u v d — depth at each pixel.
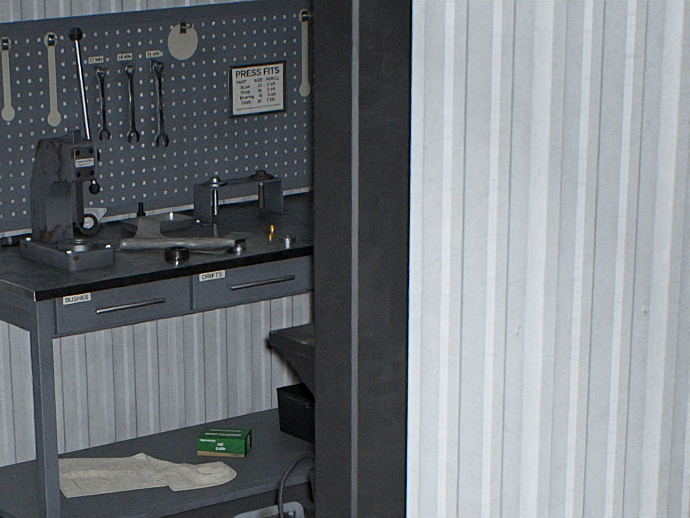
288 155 6.530
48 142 5.638
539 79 2.996
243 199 6.530
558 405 3.204
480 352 3.084
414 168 2.894
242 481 6.074
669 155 3.174
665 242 3.218
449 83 2.909
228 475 6.089
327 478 3.042
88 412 6.444
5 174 5.991
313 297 6.790
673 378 3.303
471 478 3.143
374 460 2.998
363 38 2.785
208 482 6.059
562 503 3.268
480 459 3.143
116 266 5.654
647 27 3.095
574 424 3.227
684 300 3.298
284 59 6.423
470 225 3.006
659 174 3.189
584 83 3.052
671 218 3.204
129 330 6.441
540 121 3.014
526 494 3.208
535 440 3.174
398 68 2.831
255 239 5.951
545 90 2.997
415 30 2.830
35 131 6.008
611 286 3.199
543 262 3.080
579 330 3.177
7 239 5.937
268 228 6.075
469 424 3.111
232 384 6.728
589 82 3.051
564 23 2.975
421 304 2.969
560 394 3.200
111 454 6.355
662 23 3.109
